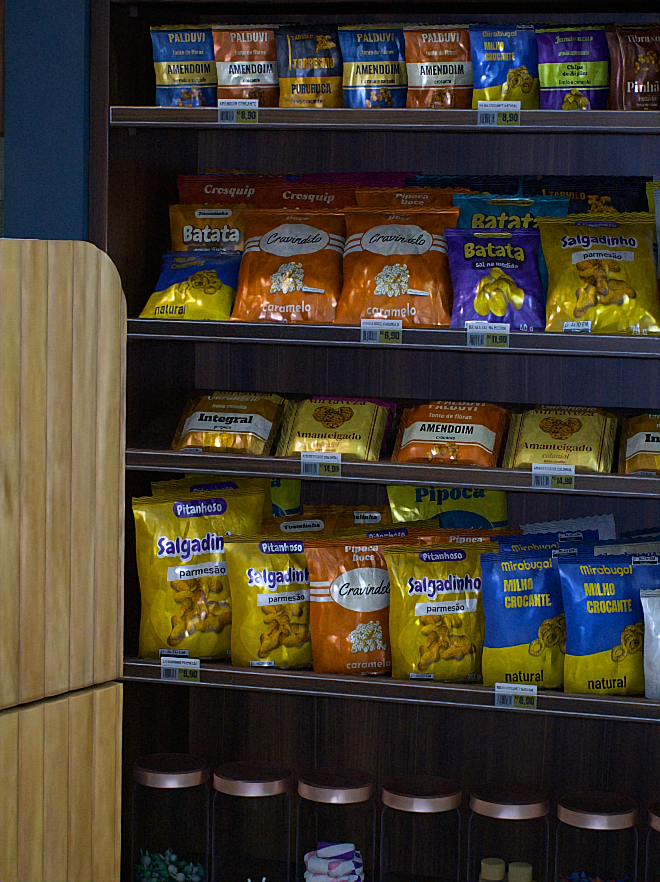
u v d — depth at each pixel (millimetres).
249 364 3217
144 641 2896
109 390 1626
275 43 2779
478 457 2734
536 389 3107
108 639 1650
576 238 2783
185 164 3141
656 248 2846
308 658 2863
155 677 2860
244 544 2852
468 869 3211
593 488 2679
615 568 2742
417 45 2702
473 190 2947
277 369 3206
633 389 3070
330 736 3246
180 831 3286
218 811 3306
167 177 3057
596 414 2756
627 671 2741
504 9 2904
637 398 3070
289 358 3199
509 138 3079
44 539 1576
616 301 2707
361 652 2821
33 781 1587
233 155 3189
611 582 2732
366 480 2746
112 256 2835
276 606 2843
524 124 2653
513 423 2786
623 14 3018
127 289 2903
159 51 2788
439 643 2792
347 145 3142
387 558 2794
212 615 2891
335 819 3258
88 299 1596
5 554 1539
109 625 1650
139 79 2910
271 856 3291
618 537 3099
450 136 3101
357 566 2824
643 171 3034
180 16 3042
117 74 2819
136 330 2815
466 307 2737
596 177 3017
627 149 3037
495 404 3099
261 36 2775
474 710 3182
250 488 2914
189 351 3207
